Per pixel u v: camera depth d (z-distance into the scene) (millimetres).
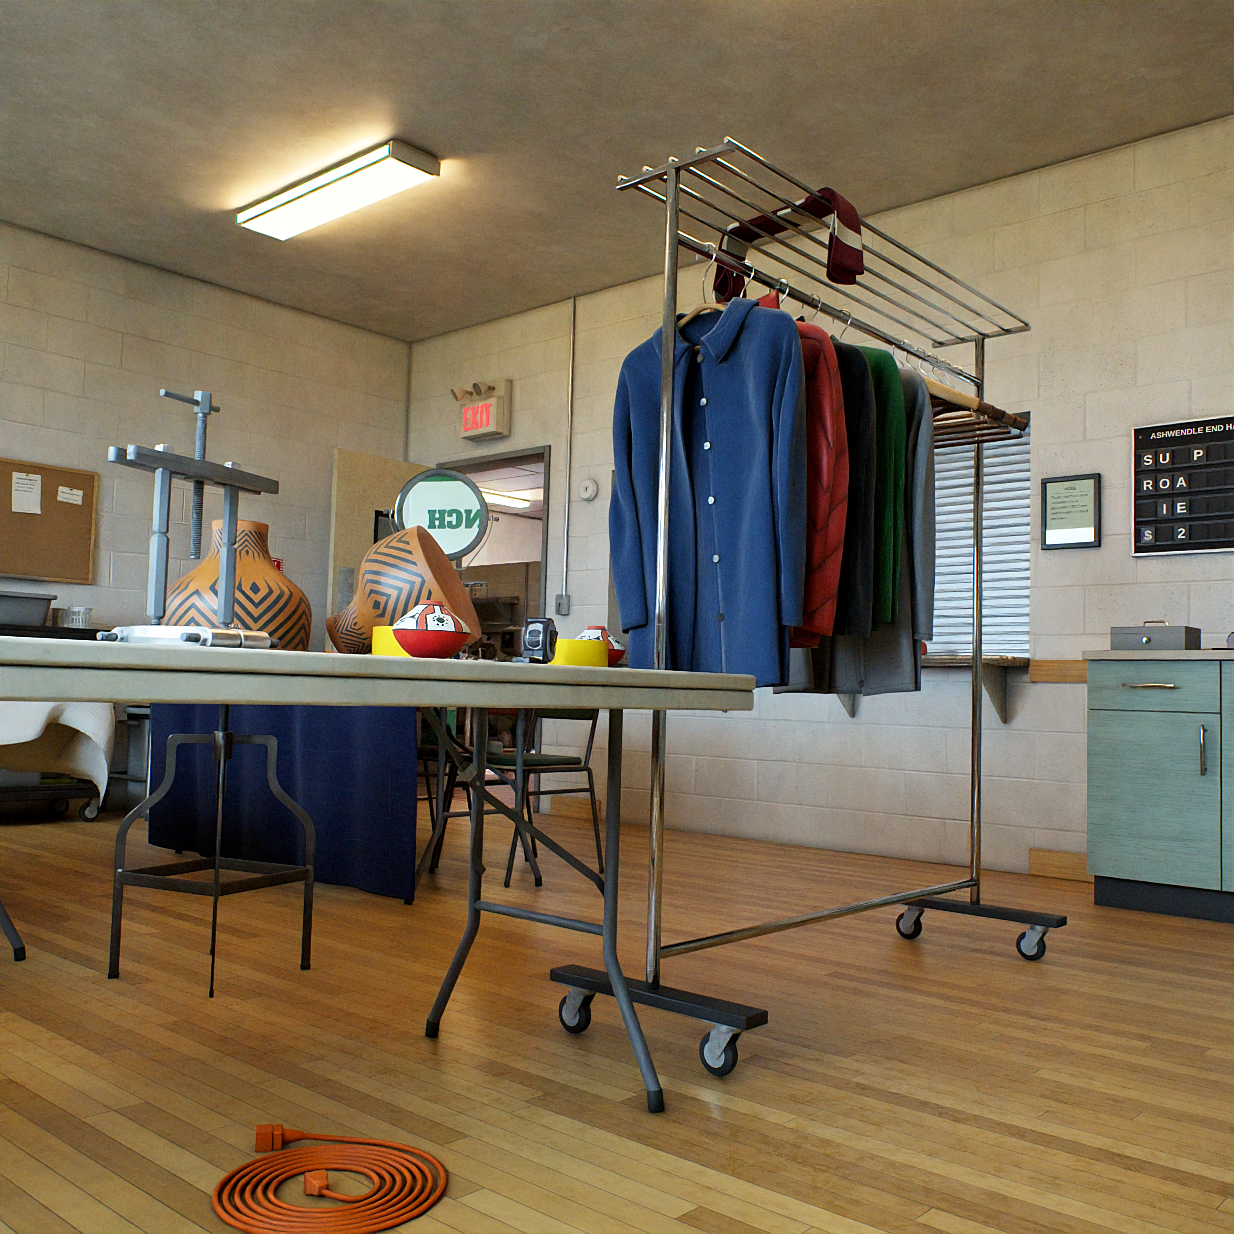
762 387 2335
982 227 5252
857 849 5460
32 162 5312
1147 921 3913
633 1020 2044
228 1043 2313
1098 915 4000
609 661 2173
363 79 4505
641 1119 1963
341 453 7017
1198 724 3967
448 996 2372
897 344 3096
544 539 6950
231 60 4394
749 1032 2489
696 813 6091
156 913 3585
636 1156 1805
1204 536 4543
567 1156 1798
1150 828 4046
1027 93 4472
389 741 3785
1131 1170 1804
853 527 2513
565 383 6937
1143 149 4806
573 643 2020
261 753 4270
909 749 5319
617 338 6683
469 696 1610
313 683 1427
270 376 7140
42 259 6152
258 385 7078
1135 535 4715
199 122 4888
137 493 6506
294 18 4105
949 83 4415
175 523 6667
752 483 2350
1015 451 5305
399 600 1930
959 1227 1592
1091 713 4204
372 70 4437
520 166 5215
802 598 2308
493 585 12310
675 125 4800
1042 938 3253
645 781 6331
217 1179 1679
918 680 2708
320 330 7413
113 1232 1510
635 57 4295
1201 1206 1680
